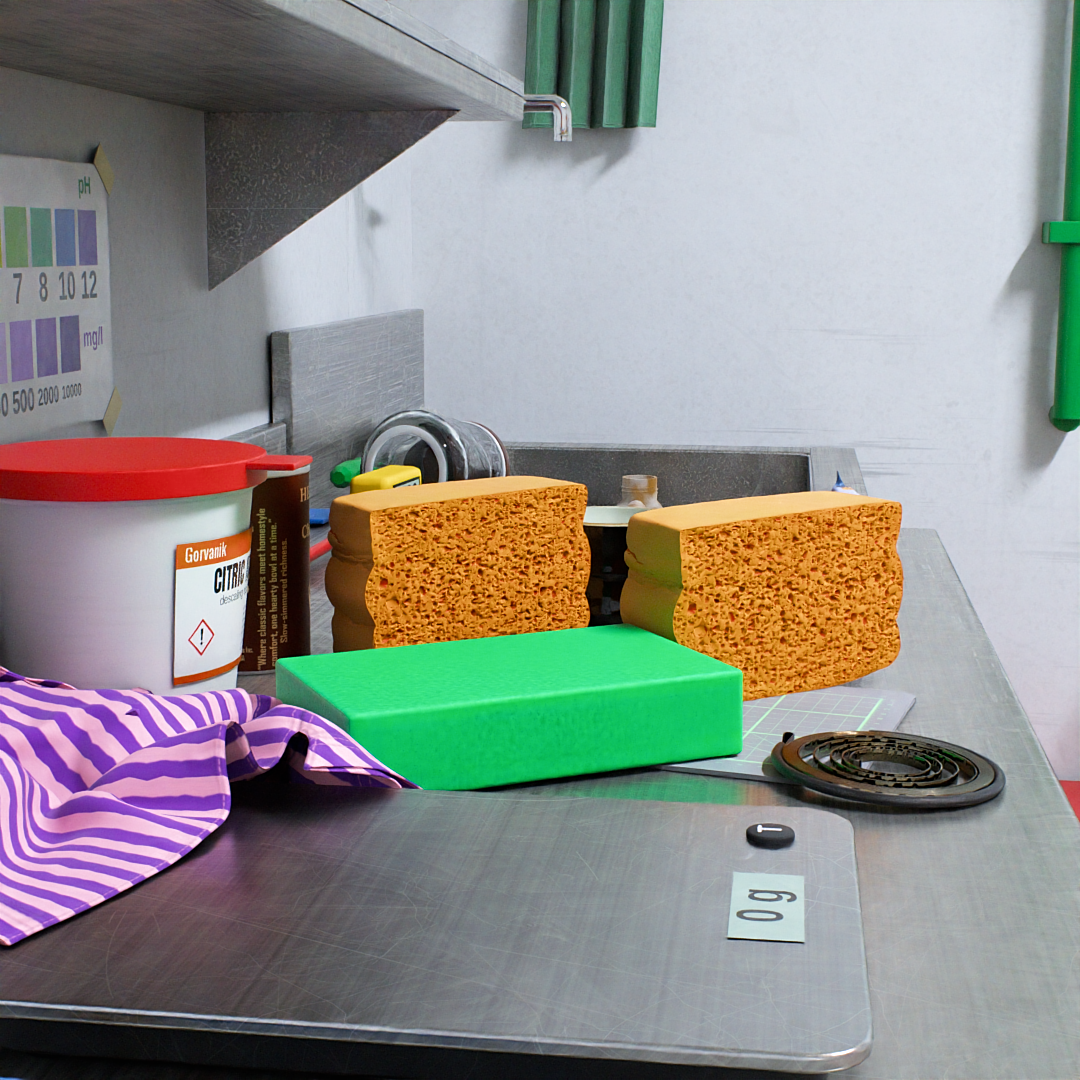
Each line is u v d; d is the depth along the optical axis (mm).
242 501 906
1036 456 2174
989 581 2206
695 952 554
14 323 1095
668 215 2194
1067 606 2197
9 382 1091
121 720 764
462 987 527
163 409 1375
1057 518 2182
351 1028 503
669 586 930
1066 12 2089
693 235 2194
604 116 2139
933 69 2121
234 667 931
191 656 889
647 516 953
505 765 801
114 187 1264
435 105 1359
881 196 2153
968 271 2152
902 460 2199
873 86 2135
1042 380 2159
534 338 2243
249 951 554
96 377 1227
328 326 1765
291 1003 516
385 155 1420
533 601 1068
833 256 2173
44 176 1133
